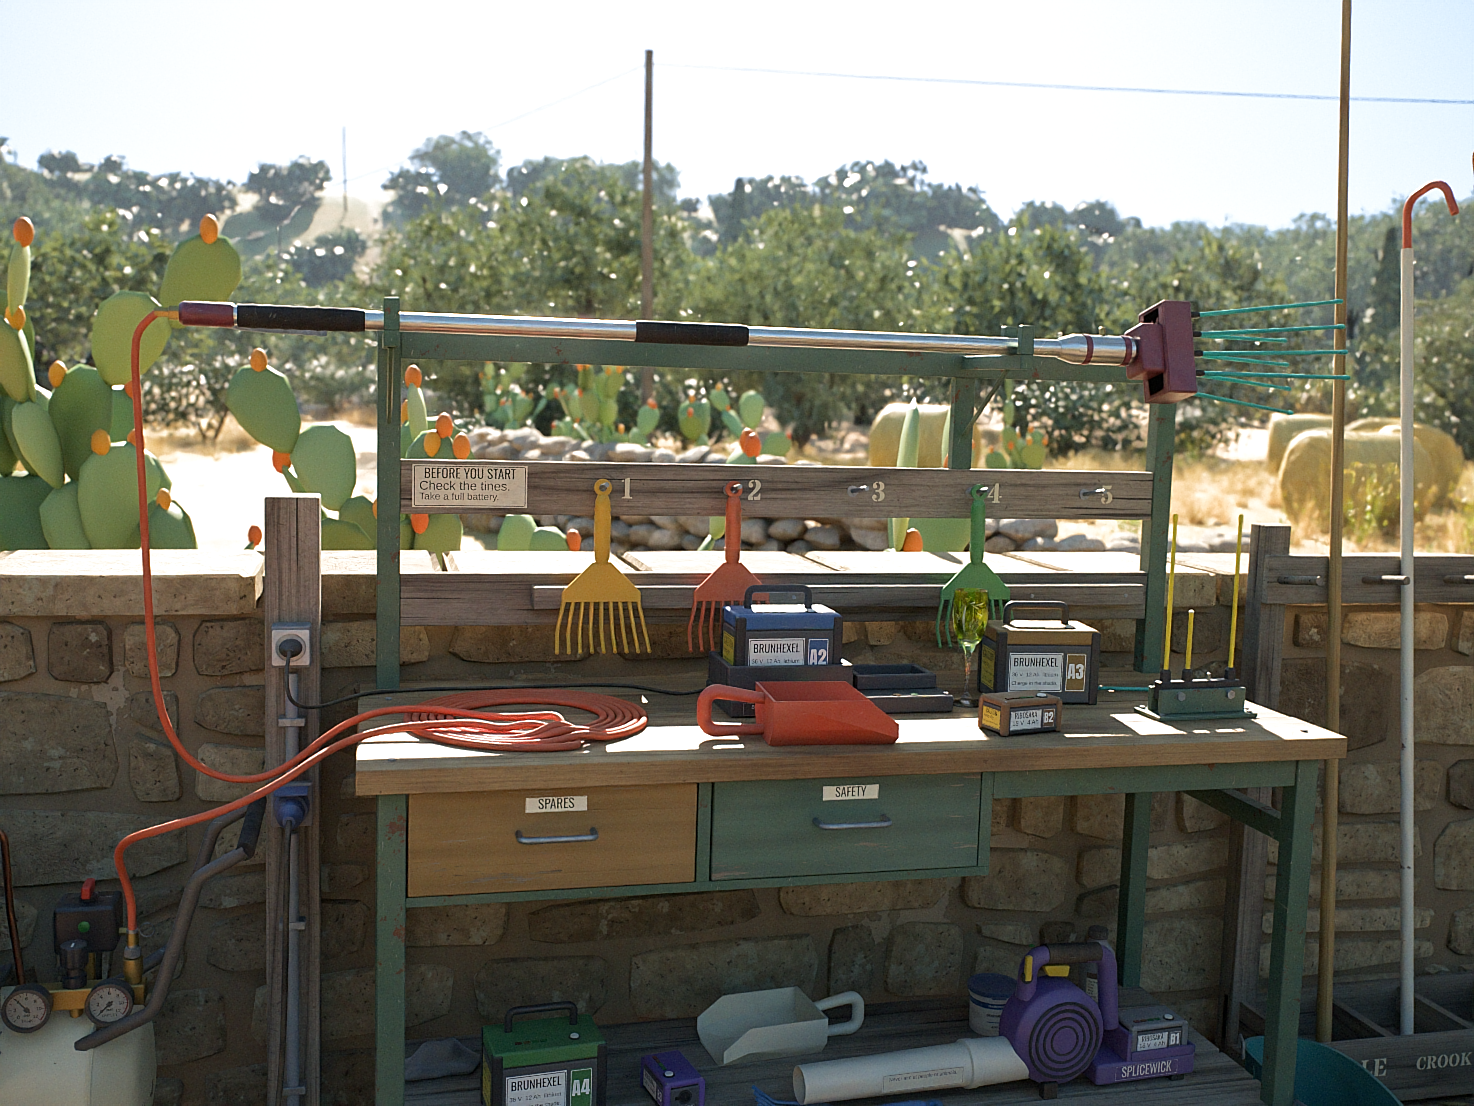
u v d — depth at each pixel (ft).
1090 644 8.563
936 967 9.942
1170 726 8.108
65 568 8.609
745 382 106.499
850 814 7.408
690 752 7.204
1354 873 10.698
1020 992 8.278
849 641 9.511
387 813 6.832
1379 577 9.801
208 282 13.887
